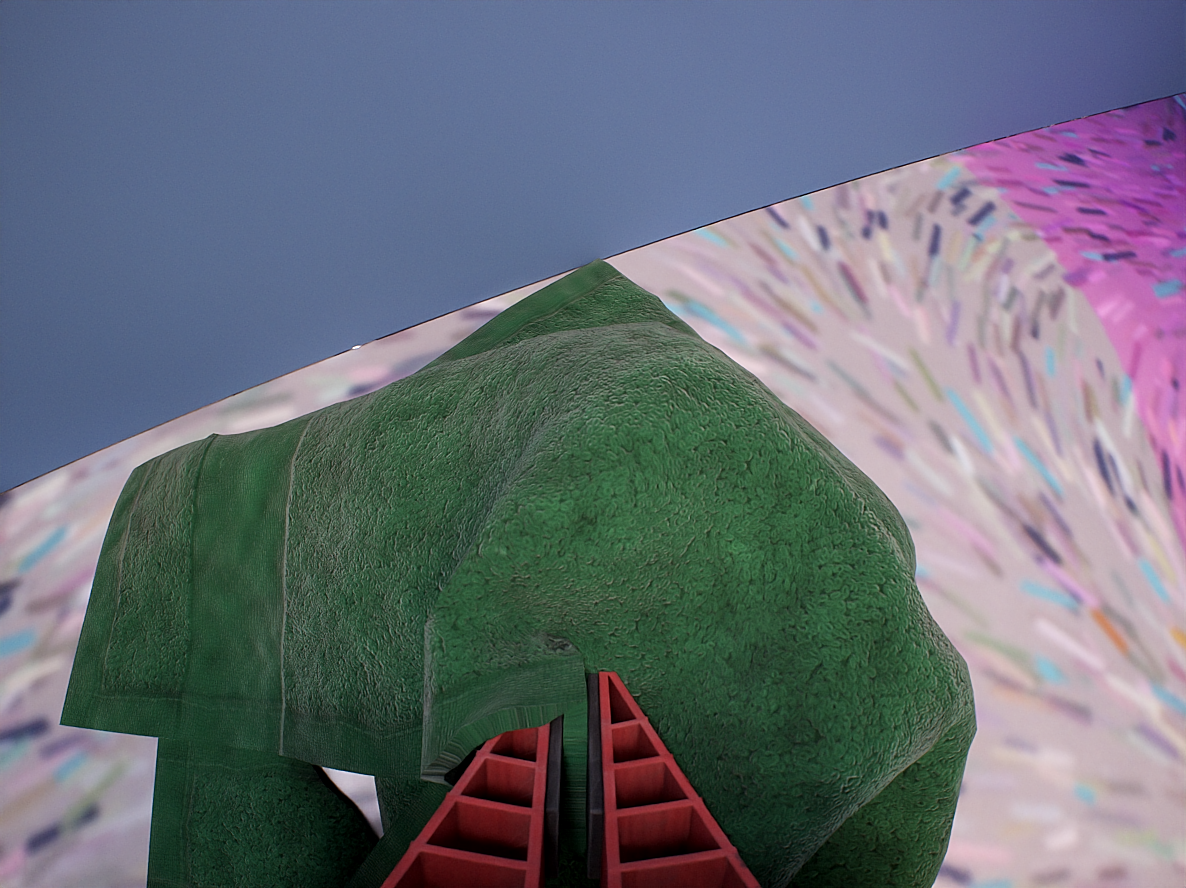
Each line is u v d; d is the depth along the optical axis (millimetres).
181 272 156
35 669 159
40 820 141
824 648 100
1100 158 312
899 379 225
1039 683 175
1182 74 346
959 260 258
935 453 211
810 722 96
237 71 123
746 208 257
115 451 192
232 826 141
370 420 152
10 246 125
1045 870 150
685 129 203
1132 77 316
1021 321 244
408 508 135
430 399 147
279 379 209
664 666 114
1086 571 194
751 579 112
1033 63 259
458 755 96
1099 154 314
